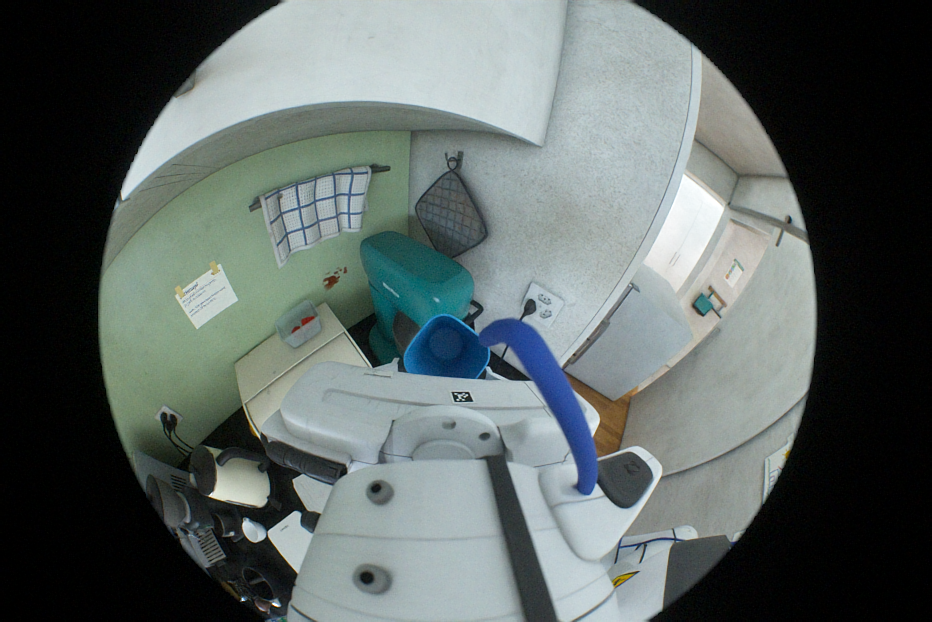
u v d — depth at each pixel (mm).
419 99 93
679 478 395
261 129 68
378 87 68
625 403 1450
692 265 1955
